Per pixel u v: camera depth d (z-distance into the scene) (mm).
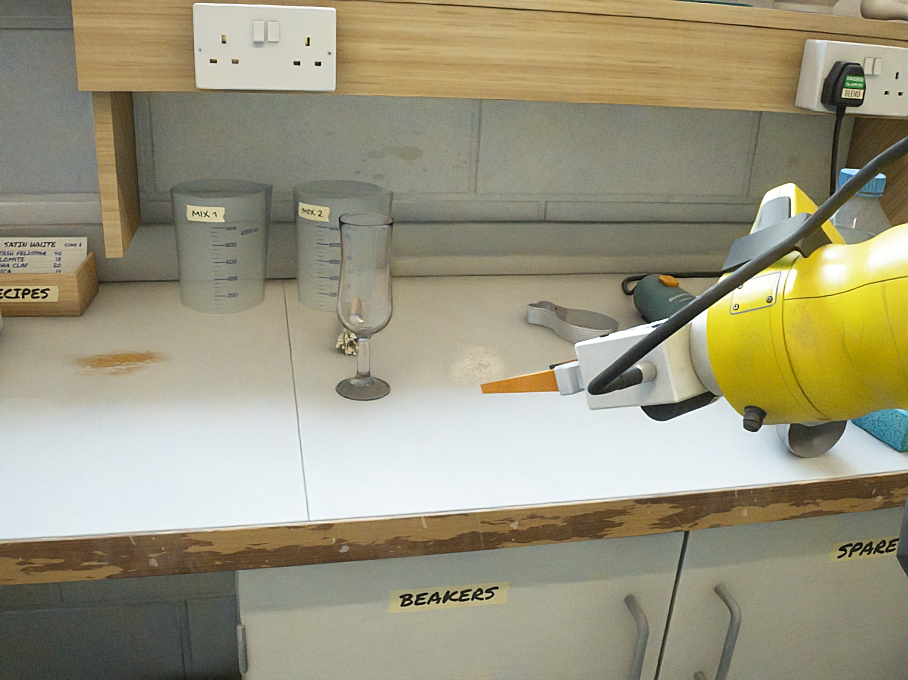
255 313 1059
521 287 1209
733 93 1037
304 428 785
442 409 836
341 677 733
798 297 382
